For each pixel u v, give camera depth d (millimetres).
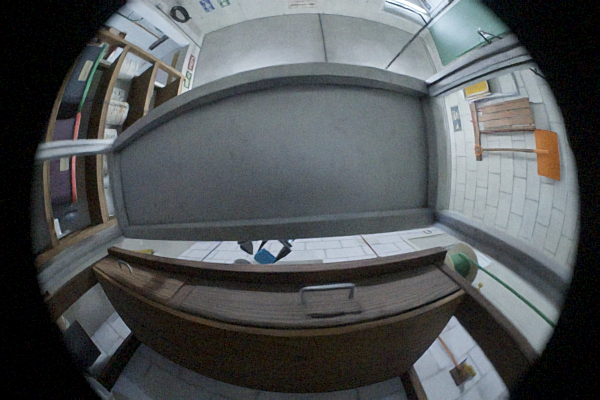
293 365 247
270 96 266
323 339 215
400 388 289
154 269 352
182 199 318
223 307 264
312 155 299
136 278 283
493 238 128
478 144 1064
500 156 767
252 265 375
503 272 594
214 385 329
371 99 266
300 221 294
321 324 232
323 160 302
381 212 312
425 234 1710
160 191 312
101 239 201
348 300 285
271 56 1357
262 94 264
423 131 279
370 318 230
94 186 369
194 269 352
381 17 939
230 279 356
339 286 280
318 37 1262
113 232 258
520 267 62
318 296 305
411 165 301
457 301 213
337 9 959
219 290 315
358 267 347
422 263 350
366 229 297
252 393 337
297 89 263
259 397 323
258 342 220
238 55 1321
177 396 188
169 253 1325
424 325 224
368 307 257
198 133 281
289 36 1254
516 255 75
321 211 327
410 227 297
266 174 308
